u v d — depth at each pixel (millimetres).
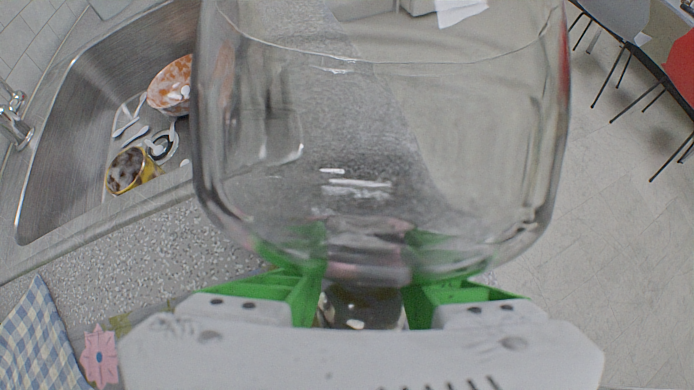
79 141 420
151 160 377
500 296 95
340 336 65
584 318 887
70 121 402
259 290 105
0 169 298
